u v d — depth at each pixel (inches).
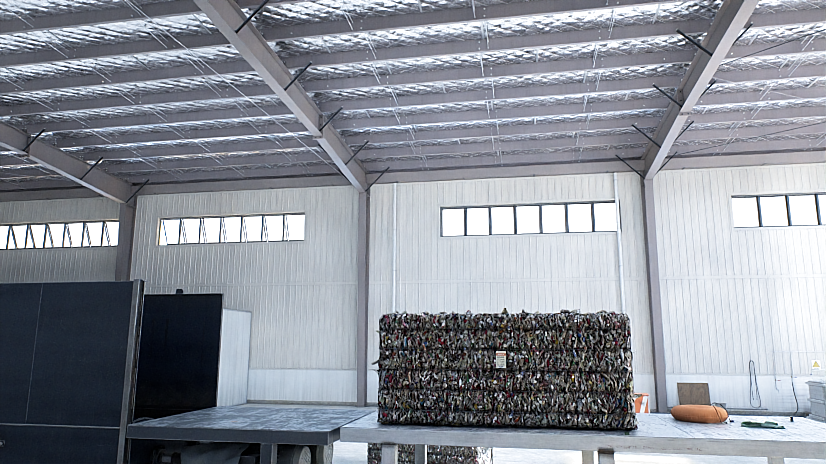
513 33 507.06
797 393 690.59
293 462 176.41
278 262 843.65
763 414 692.91
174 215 888.21
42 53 544.68
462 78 564.37
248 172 855.11
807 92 593.95
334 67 566.80
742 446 147.36
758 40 512.68
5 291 196.54
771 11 472.07
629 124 669.21
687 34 485.55
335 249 831.12
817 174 730.34
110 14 478.81
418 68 567.23
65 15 487.31
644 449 151.38
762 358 704.76
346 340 804.01
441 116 662.81
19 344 191.84
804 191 729.32
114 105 633.74
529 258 778.12
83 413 183.08
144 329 239.47
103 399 182.69
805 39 510.46
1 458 185.52
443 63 557.20
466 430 161.20
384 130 712.57
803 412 685.60
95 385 184.07
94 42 529.81
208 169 860.11
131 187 898.68
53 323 190.91
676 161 754.82
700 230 743.97
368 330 800.74
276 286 837.50
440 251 802.30
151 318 239.79
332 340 807.71
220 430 171.38
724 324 718.83
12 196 938.50
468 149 749.30
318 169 835.22
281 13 481.90
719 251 735.76
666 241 749.76
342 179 837.32
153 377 234.87
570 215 785.90
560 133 715.28
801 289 710.51
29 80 601.59
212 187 874.73
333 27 492.26
